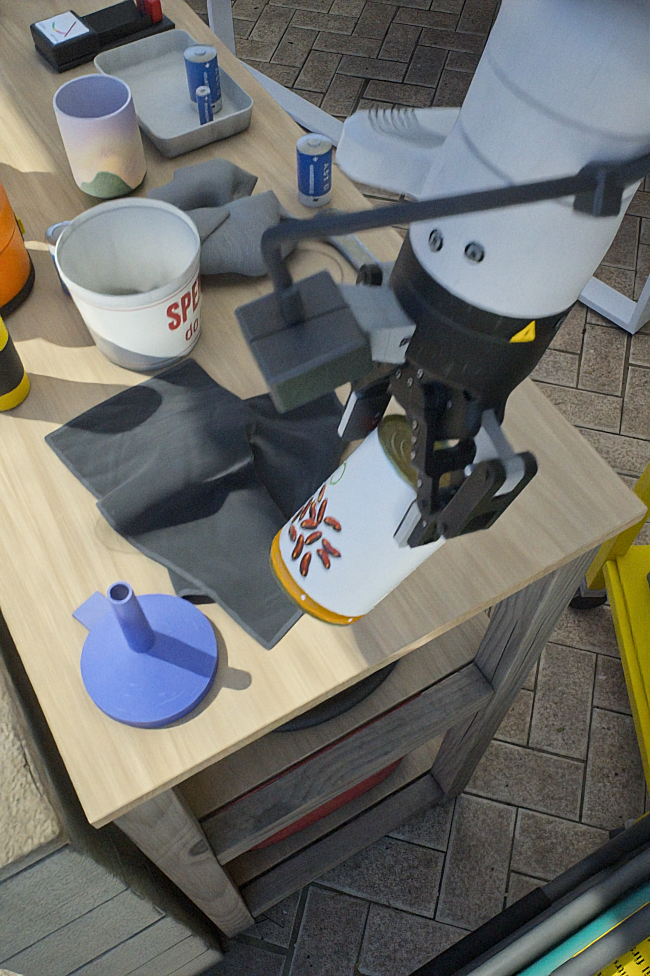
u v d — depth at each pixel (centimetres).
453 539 63.3
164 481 61.2
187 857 77.3
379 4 271.3
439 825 140.0
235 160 86.5
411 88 247.3
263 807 87.8
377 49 258.1
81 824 58.1
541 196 27.0
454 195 26.7
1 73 94.7
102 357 72.7
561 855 137.5
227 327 74.5
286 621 59.7
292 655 58.5
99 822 53.3
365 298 34.9
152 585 61.3
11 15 101.0
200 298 71.1
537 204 29.4
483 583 61.4
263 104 91.5
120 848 71.7
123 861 69.7
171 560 61.3
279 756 90.5
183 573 60.5
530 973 79.0
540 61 26.4
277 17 267.4
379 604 60.5
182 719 56.2
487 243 30.9
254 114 90.6
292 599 50.4
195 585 60.0
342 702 92.1
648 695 128.7
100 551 62.8
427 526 43.2
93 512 64.6
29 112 90.9
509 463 36.9
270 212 75.8
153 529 62.8
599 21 25.3
